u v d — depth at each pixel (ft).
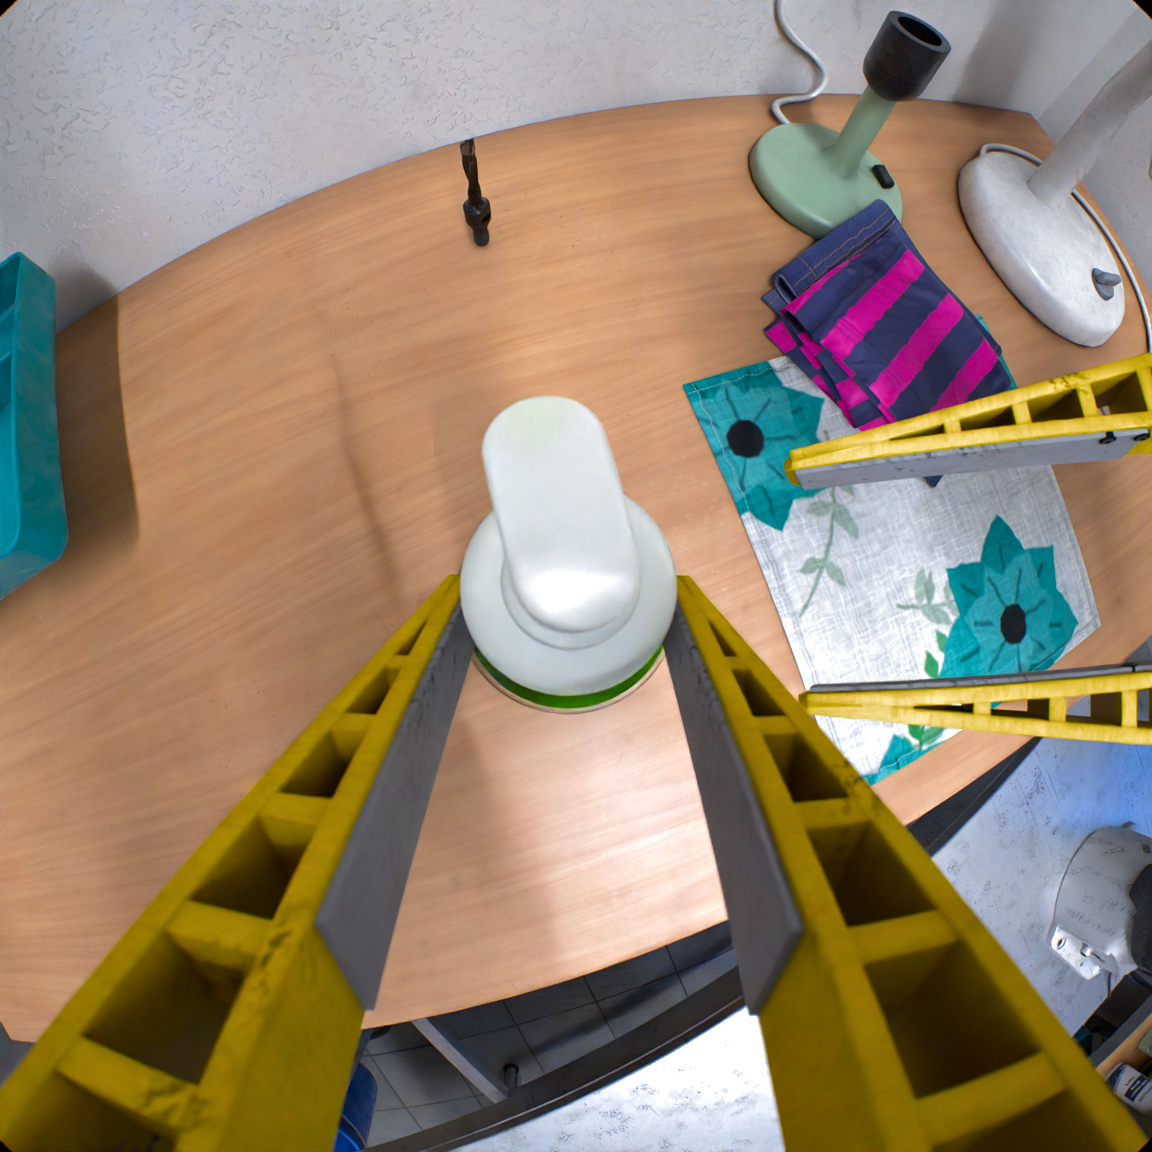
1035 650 0.988
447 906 0.891
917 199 1.110
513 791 0.920
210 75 0.631
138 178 0.753
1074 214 1.000
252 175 0.912
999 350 1.020
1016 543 1.011
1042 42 0.870
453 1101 3.302
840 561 0.984
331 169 1.003
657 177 1.068
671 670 0.300
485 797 0.917
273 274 1.005
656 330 1.021
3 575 0.596
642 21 0.846
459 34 0.774
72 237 0.775
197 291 0.995
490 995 0.873
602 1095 1.240
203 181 0.857
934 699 0.274
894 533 0.997
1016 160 1.043
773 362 1.022
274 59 0.668
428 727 0.221
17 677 0.883
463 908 0.892
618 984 3.497
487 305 1.012
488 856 0.905
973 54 0.972
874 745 0.951
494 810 0.915
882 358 0.971
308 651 0.929
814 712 0.311
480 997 0.871
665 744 0.939
